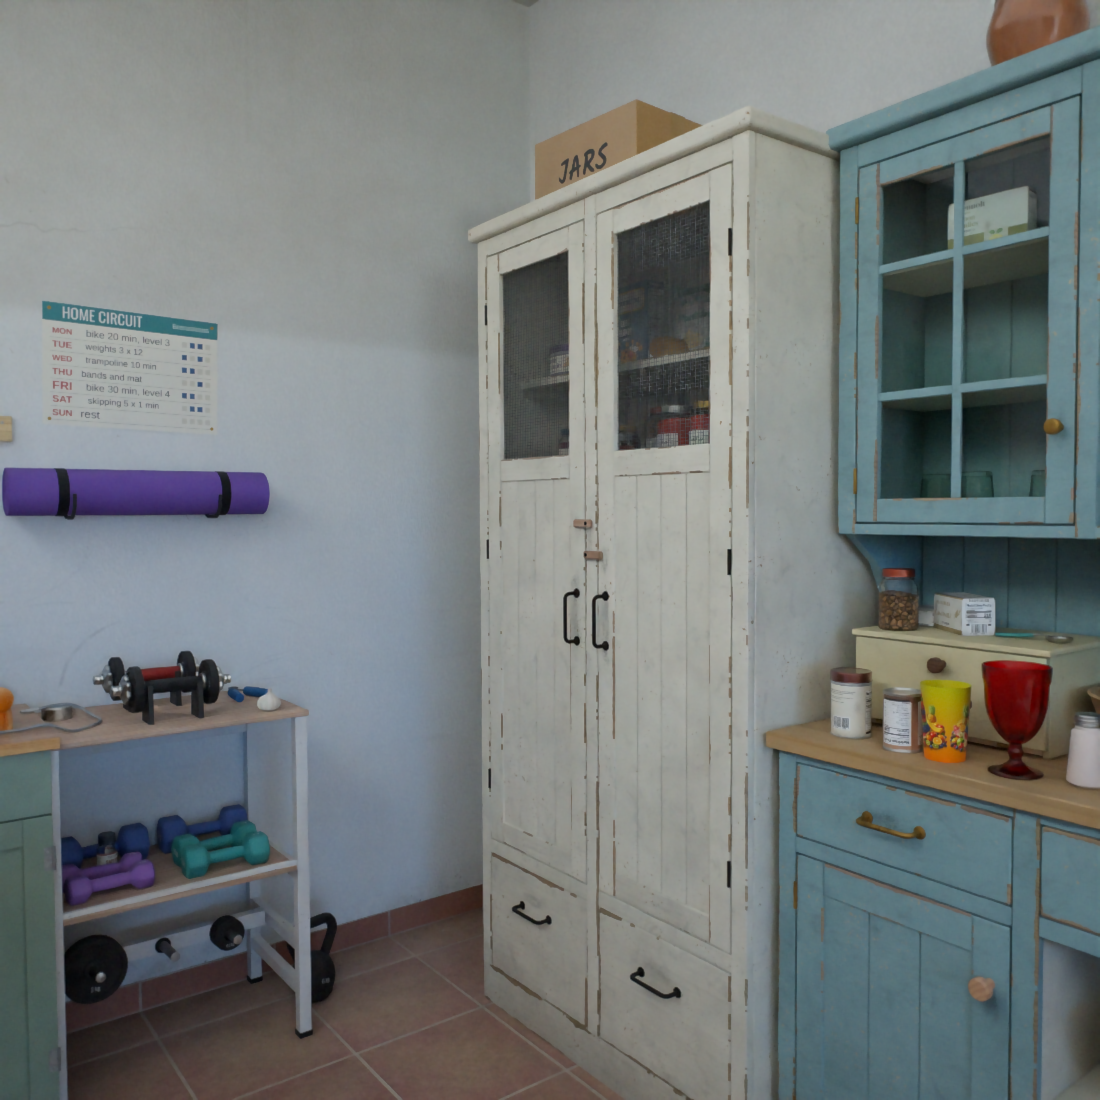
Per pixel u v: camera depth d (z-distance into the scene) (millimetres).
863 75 2153
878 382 1825
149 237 2462
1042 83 1562
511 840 2439
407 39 2887
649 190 1968
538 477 2303
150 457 2478
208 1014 2482
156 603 2497
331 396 2773
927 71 2029
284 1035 2381
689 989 1939
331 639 2794
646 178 1974
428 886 3014
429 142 2942
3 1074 1946
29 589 2319
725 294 1809
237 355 2606
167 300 2493
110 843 2276
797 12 2292
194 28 2514
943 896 1552
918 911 1589
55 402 2340
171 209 2492
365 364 2834
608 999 2145
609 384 2084
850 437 1873
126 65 2417
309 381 2731
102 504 2308
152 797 2505
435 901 3025
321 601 2772
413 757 2968
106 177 2397
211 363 2562
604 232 2083
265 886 2695
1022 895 1447
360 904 2874
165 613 2511
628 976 2088
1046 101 1558
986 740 1681
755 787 1815
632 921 2074
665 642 1975
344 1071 2226
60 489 2243
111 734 2101
